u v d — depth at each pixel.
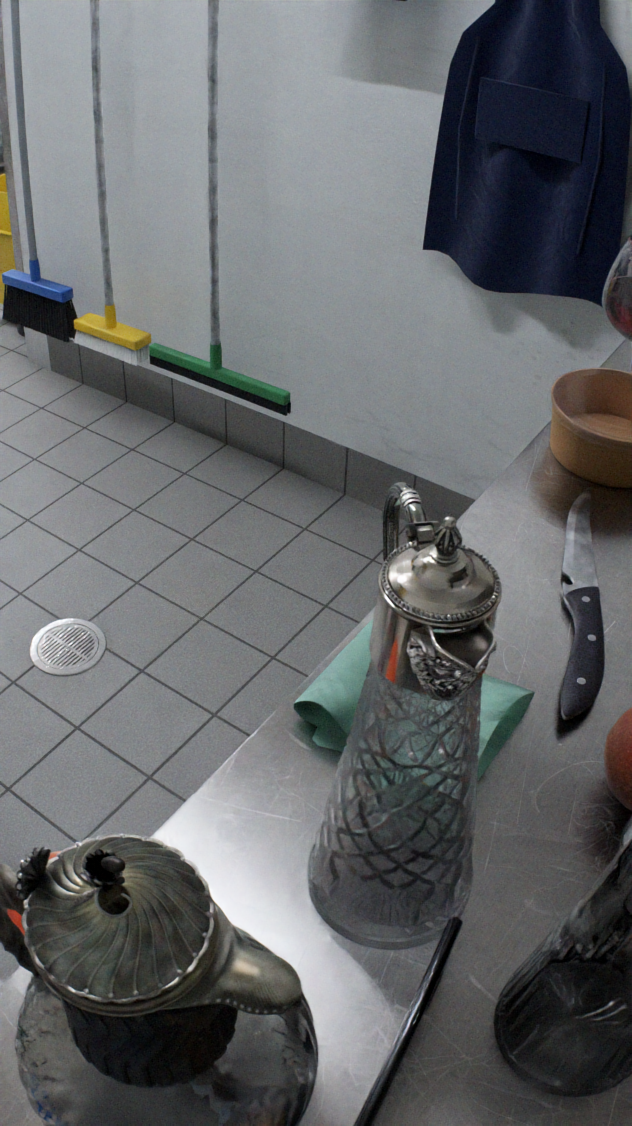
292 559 2.218
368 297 2.038
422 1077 0.471
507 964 0.531
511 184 1.626
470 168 1.689
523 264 1.737
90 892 0.298
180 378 2.551
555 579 0.814
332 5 1.658
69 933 0.294
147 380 2.639
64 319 2.490
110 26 1.989
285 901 0.564
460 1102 0.459
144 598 2.092
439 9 1.543
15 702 1.832
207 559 2.205
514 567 0.825
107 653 1.955
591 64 1.405
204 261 2.259
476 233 1.739
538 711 0.695
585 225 1.583
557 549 0.847
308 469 2.452
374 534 2.303
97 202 2.359
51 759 1.728
